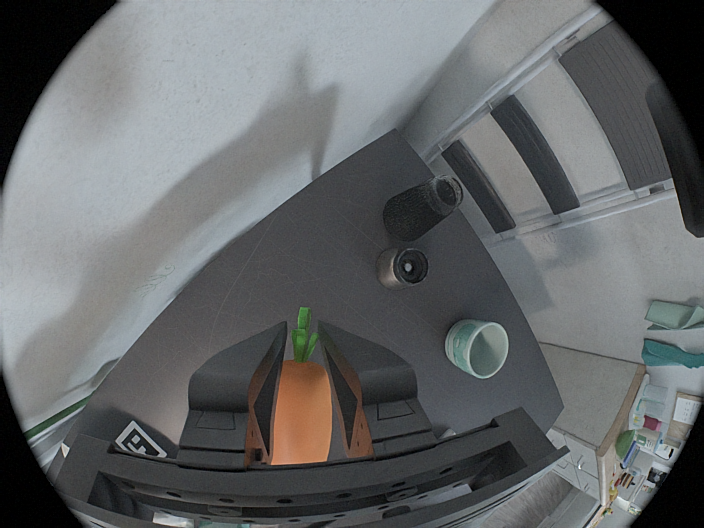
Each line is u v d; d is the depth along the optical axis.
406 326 0.355
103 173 0.175
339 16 0.215
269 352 0.089
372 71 0.398
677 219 0.281
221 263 0.296
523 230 0.832
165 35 0.109
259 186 0.546
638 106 0.216
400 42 0.342
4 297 0.105
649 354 0.489
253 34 0.175
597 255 0.593
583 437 0.589
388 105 0.617
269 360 0.089
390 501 0.059
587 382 0.749
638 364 0.580
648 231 0.383
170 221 0.371
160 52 0.121
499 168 0.737
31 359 0.194
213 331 0.291
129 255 0.333
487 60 0.476
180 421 0.273
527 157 0.528
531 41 0.341
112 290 0.353
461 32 0.394
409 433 0.060
